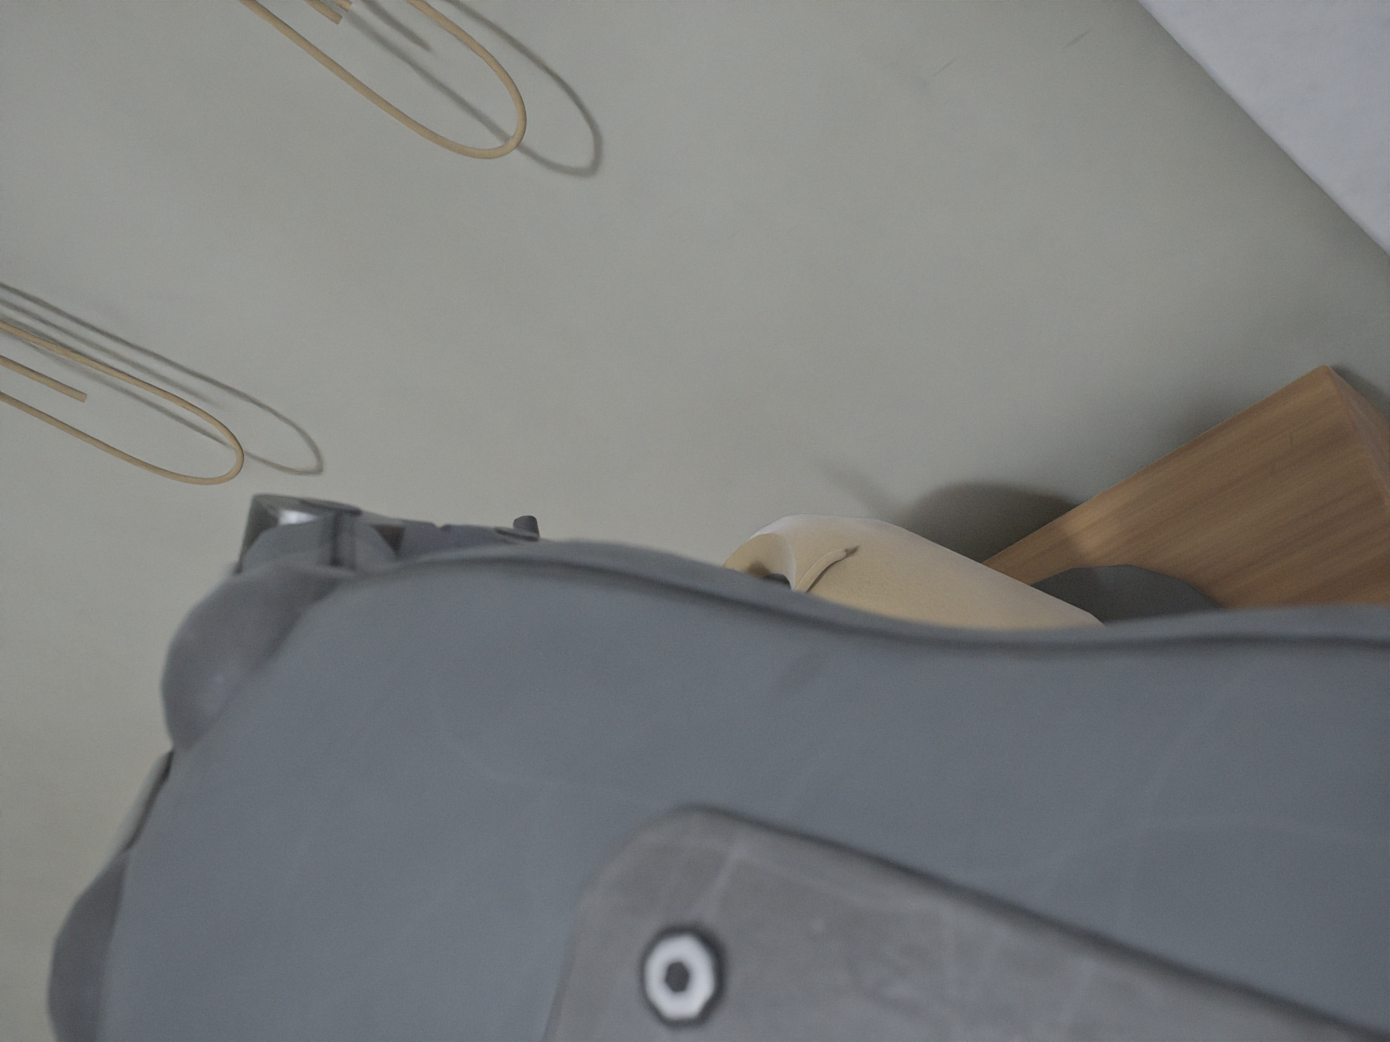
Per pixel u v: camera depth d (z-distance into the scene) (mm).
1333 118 358
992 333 442
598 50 364
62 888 792
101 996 65
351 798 55
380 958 52
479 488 508
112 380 466
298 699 60
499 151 350
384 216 408
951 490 505
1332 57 345
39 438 490
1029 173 393
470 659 56
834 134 383
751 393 465
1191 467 432
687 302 433
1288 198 401
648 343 447
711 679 51
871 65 366
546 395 468
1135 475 449
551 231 411
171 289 433
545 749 52
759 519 521
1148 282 425
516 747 52
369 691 57
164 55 369
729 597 57
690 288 428
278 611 67
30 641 592
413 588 62
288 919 55
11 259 426
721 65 367
